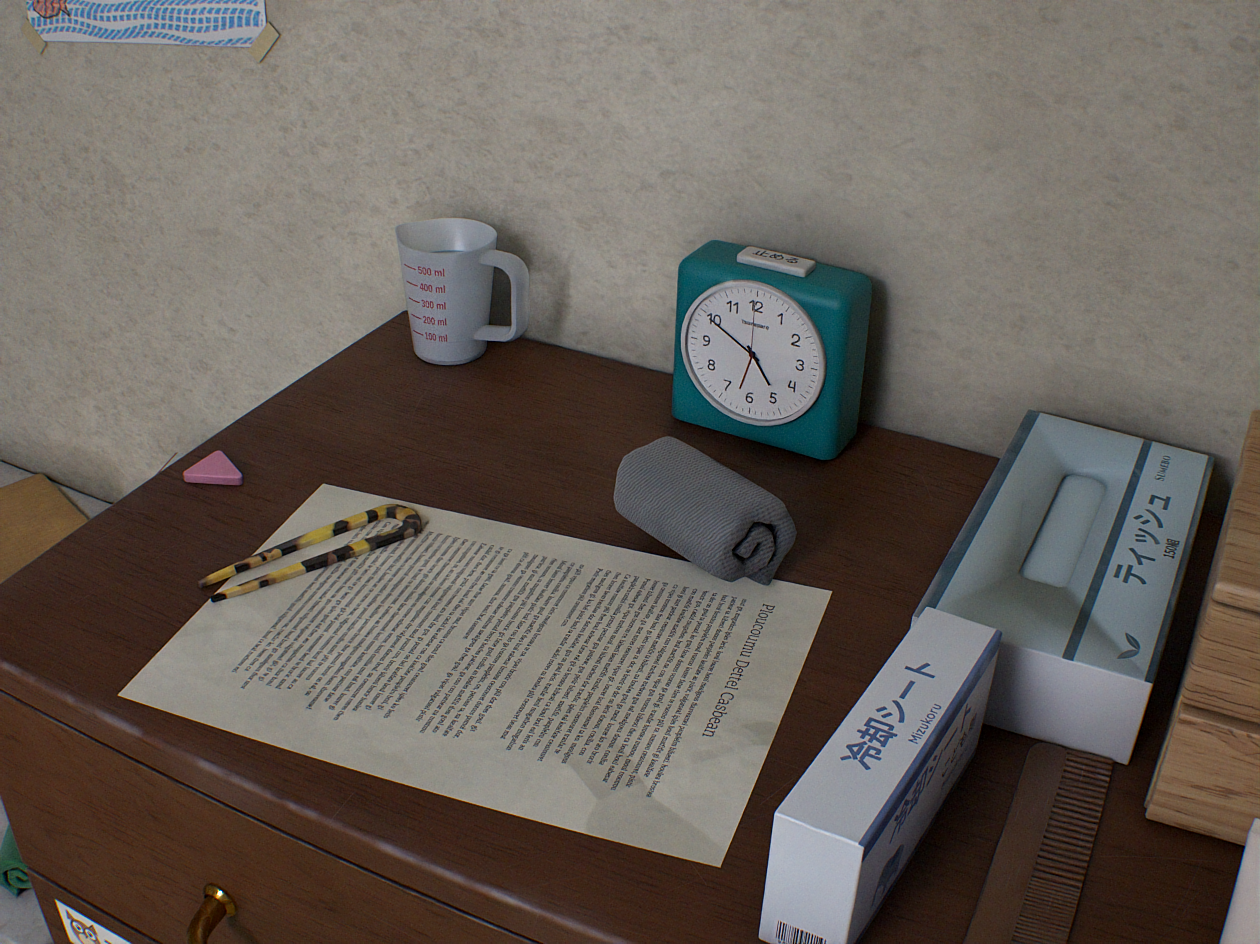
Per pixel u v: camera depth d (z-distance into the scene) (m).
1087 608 0.663
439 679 0.682
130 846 0.702
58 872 0.763
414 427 0.891
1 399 1.336
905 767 0.535
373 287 1.053
